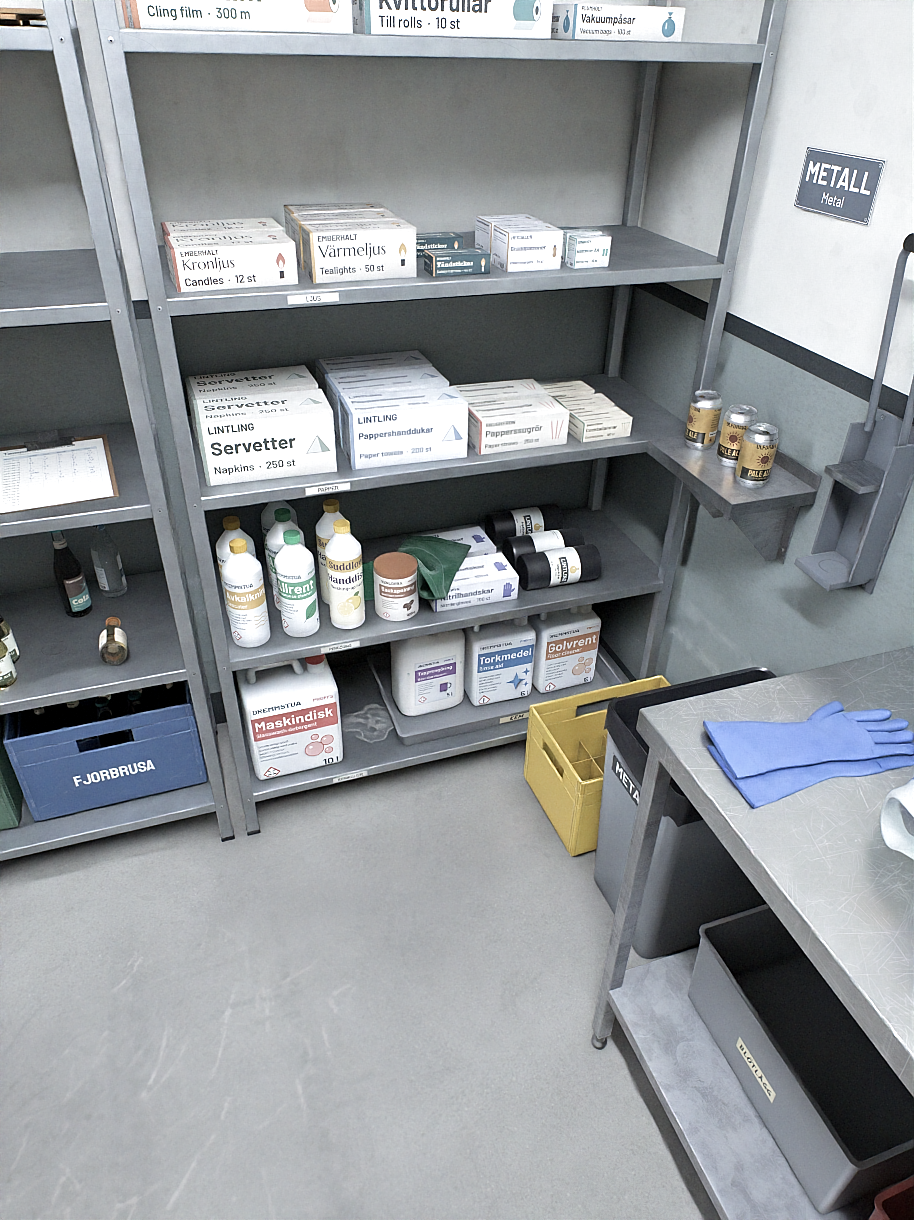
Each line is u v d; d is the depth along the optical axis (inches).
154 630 75.99
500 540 88.32
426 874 81.37
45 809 77.60
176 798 81.38
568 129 74.62
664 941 72.98
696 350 76.84
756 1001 62.01
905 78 51.74
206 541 65.48
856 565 59.58
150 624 76.74
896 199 53.87
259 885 79.90
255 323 74.86
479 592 79.66
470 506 93.20
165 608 78.89
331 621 77.29
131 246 68.34
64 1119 62.51
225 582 70.62
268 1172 59.91
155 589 81.50
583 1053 67.41
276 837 84.68
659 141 76.63
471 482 91.52
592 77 72.90
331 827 85.89
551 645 91.04
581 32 55.97
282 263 57.87
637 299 84.70
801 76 59.52
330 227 58.92
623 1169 60.57
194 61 63.02
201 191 67.84
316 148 68.87
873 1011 33.69
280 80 65.47
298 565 71.30
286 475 66.60
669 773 46.26
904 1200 46.42
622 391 84.47
